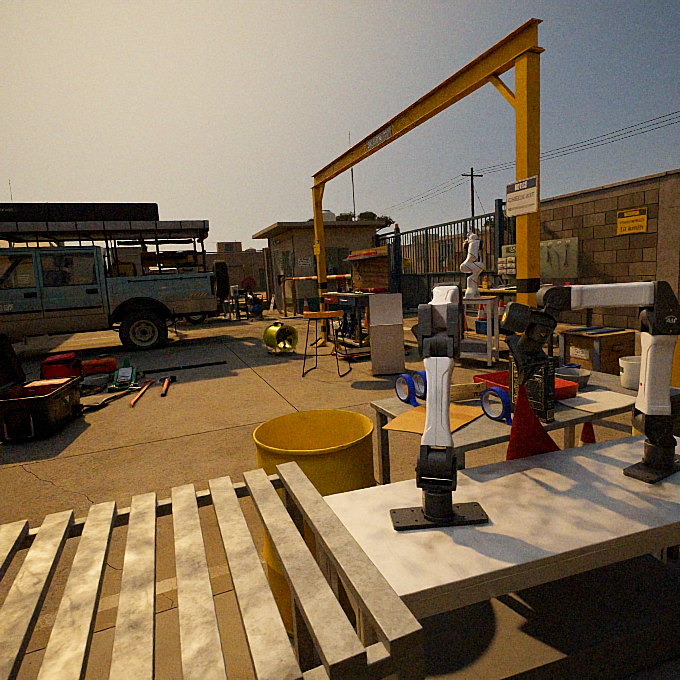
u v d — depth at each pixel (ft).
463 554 2.713
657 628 3.318
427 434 3.125
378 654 1.868
